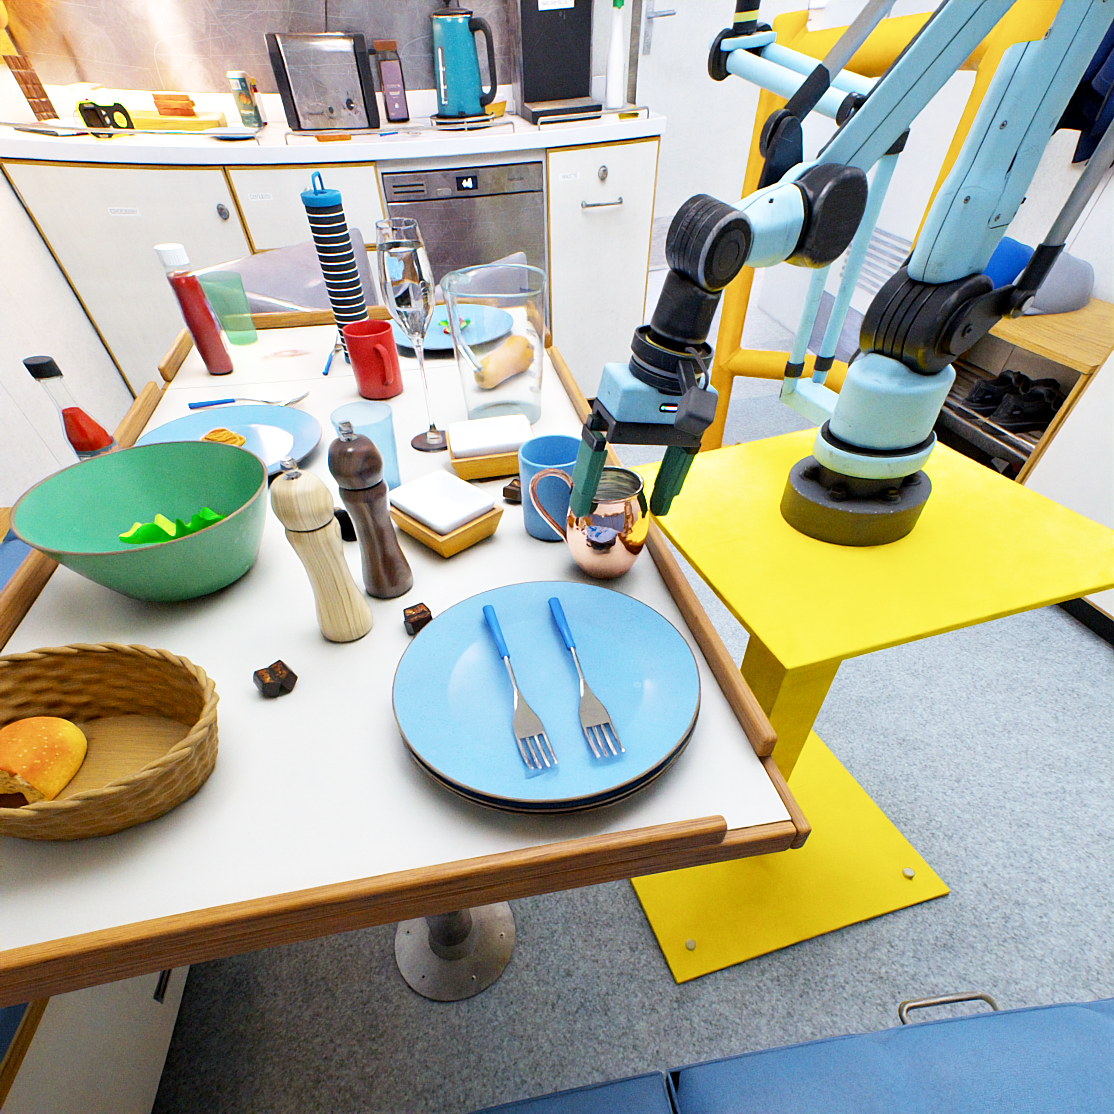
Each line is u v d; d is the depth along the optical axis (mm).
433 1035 1049
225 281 1729
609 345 2472
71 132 1950
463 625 594
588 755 485
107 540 719
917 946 1123
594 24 2288
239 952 444
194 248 2069
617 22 2139
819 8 5181
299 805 499
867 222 735
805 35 1606
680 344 503
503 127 2099
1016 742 1422
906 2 2365
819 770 1372
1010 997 1067
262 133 2108
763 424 2597
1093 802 1313
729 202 4064
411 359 1198
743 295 1963
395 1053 1034
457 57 1992
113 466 726
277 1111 991
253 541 680
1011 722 1462
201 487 761
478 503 744
